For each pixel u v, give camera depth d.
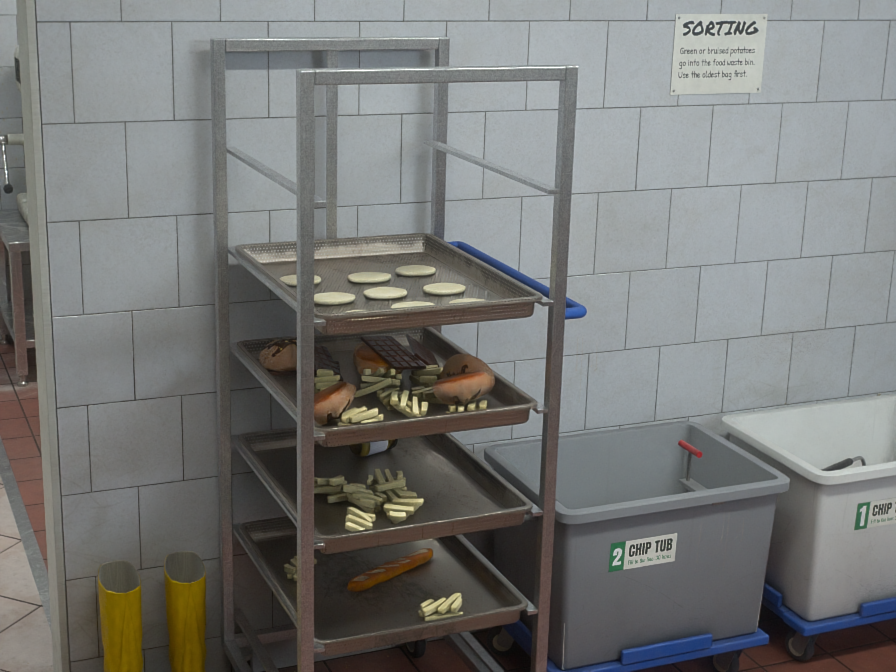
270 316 3.190
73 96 2.895
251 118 3.052
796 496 3.435
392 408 2.828
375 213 3.222
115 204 2.986
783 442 3.756
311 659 2.703
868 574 3.483
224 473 3.178
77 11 2.852
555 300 2.700
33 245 3.027
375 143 3.177
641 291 3.561
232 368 3.189
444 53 3.112
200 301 3.117
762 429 3.719
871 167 3.738
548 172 3.367
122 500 3.171
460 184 3.286
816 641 3.652
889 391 3.976
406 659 3.505
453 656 3.526
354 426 2.617
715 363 3.712
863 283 3.833
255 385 3.221
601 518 3.080
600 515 3.077
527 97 3.292
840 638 3.671
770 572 3.577
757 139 3.573
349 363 3.120
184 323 3.116
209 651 3.359
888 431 3.891
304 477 2.593
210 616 3.335
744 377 3.761
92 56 2.887
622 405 3.632
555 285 2.691
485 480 3.012
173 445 3.183
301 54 3.055
